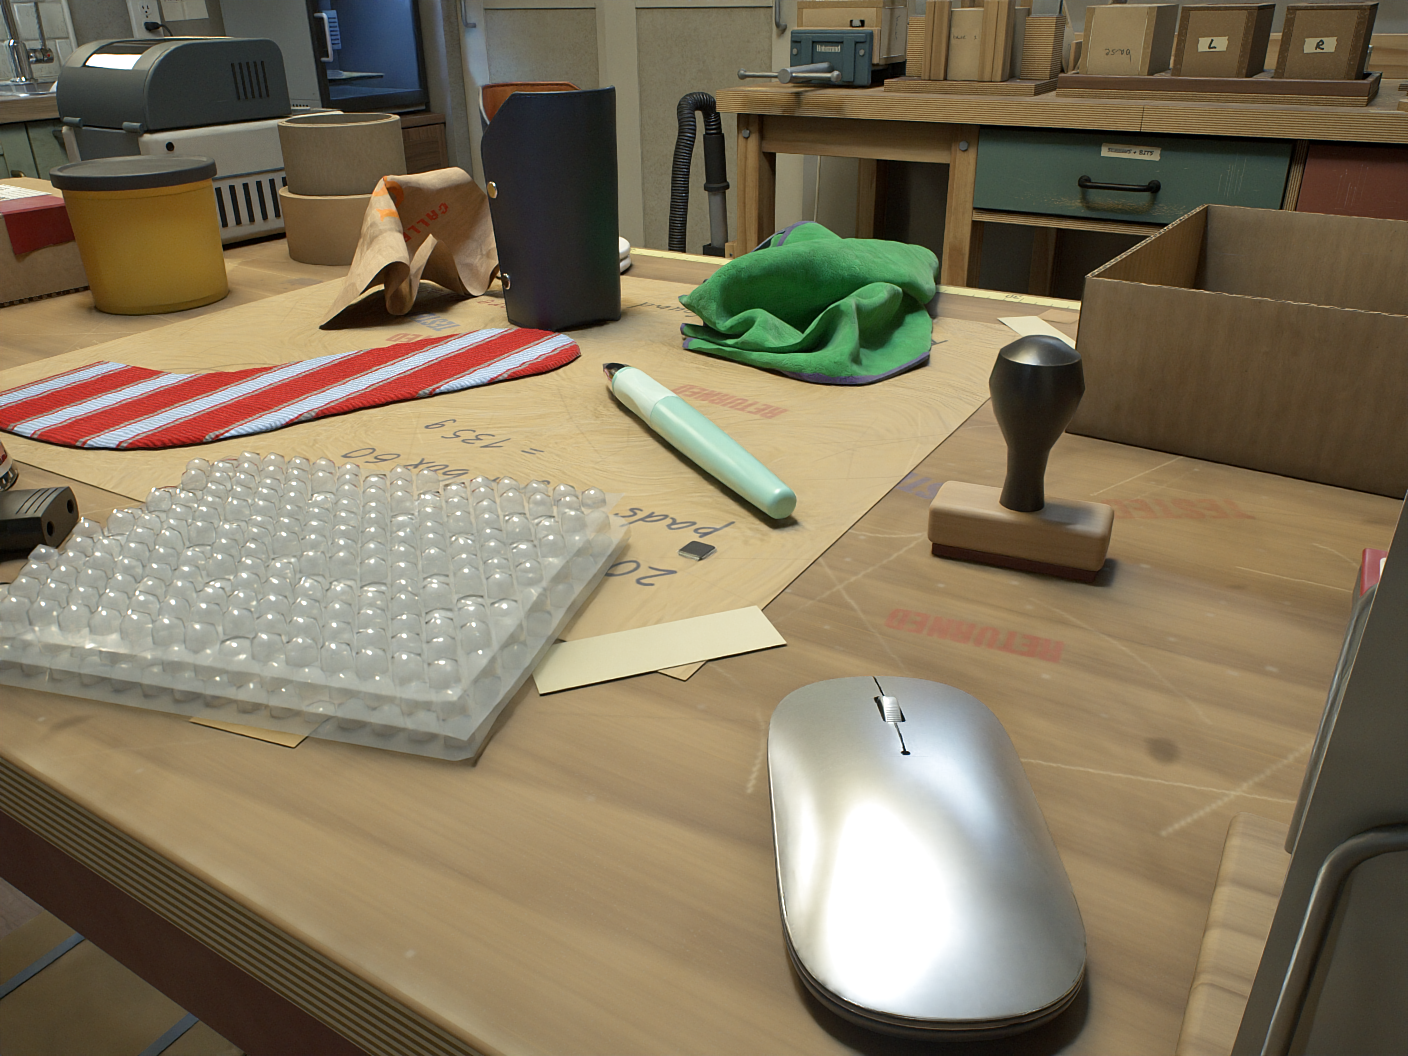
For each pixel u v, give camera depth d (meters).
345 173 0.791
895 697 0.271
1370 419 0.413
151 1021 0.839
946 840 0.224
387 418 0.514
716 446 0.434
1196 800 0.266
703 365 0.579
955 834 0.225
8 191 0.773
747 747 0.288
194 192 0.684
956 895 0.214
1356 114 1.433
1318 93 1.513
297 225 0.807
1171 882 0.242
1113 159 1.636
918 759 0.246
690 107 1.918
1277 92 1.538
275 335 0.643
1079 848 0.252
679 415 0.462
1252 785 0.271
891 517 0.411
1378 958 0.153
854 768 0.245
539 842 0.257
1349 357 0.409
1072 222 1.710
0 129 2.001
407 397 0.534
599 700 0.308
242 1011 0.379
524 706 0.306
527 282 0.628
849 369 0.543
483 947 0.229
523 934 0.232
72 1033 0.830
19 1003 0.856
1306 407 0.424
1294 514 0.407
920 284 0.634
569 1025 0.211
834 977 0.206
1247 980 0.203
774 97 1.860
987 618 0.344
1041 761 0.281
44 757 0.289
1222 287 0.608
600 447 0.477
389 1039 0.227
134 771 0.283
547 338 0.616
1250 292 0.601
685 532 0.401
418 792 0.274
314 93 2.783
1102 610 0.347
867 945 0.208
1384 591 0.120
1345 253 0.568
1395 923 0.148
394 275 0.662
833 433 0.487
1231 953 0.209
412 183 0.691
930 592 0.360
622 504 0.424
